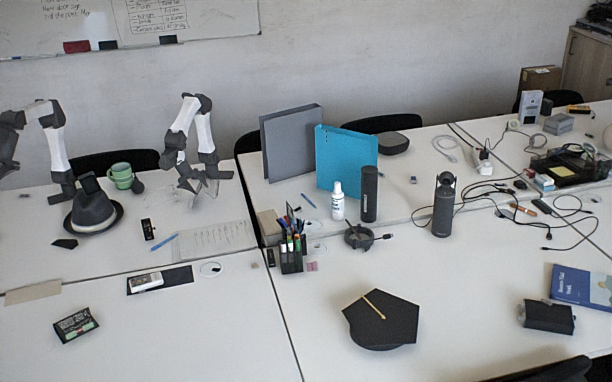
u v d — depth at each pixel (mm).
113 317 1824
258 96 3887
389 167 2616
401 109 4193
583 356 1507
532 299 1823
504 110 4406
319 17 3710
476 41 4056
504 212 2275
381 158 2698
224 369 1617
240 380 1580
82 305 1880
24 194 2542
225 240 2183
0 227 2334
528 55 4210
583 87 4141
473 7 3921
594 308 1772
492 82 4256
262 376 1590
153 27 3486
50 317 1834
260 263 2045
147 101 3728
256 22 3614
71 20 3361
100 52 3444
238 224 2280
